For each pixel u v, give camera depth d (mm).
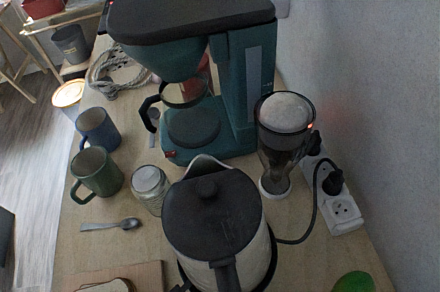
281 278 425
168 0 375
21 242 1309
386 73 352
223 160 584
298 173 547
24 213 1424
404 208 375
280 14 633
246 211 275
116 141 620
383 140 395
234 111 469
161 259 461
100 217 522
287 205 505
